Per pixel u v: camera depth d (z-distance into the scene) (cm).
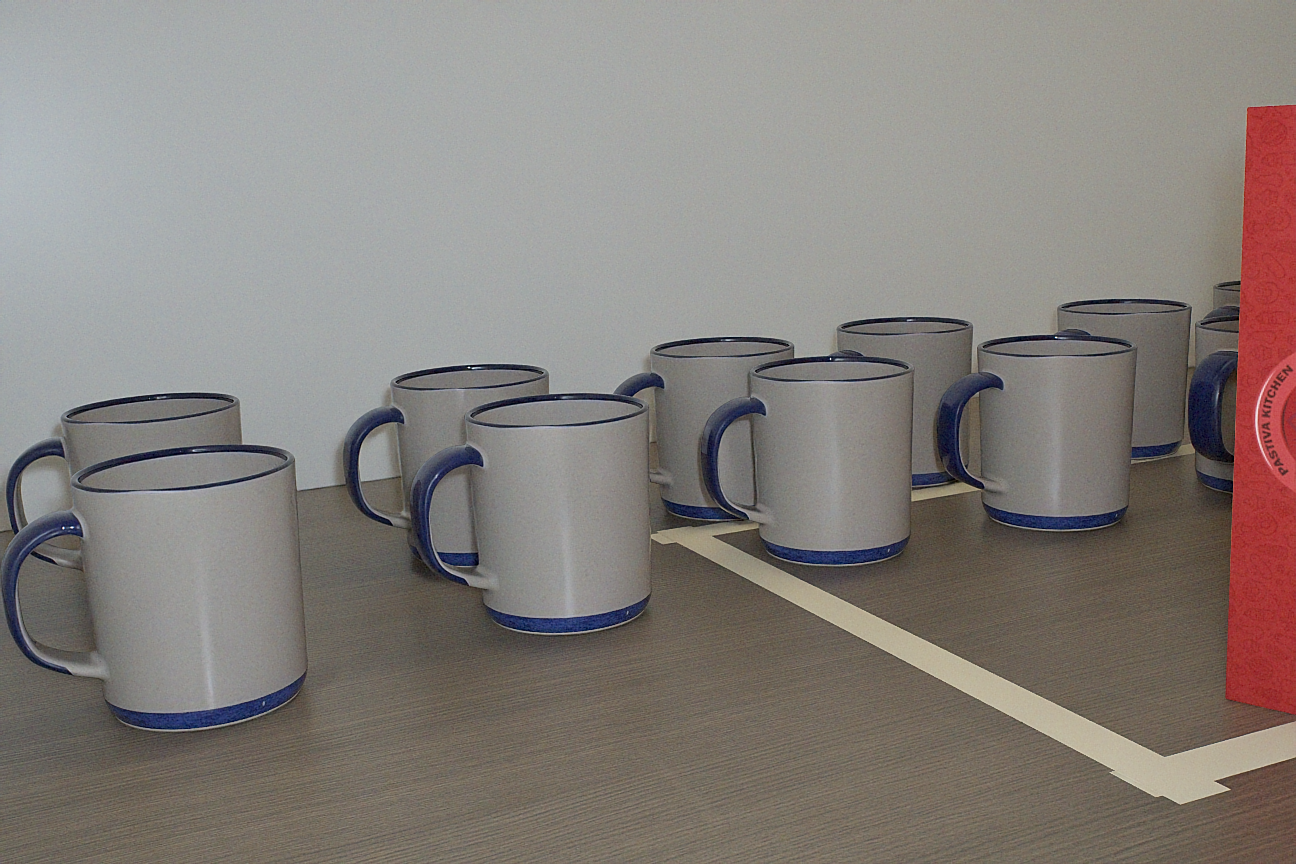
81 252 85.0
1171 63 119.1
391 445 95.2
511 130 95.3
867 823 44.2
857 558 70.7
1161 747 48.7
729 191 103.1
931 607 64.3
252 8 87.0
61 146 83.7
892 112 108.1
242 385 90.3
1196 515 77.7
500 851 43.5
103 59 83.9
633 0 97.6
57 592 72.6
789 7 102.9
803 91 104.5
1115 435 74.7
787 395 69.7
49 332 85.0
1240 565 51.3
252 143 88.3
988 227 113.6
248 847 44.4
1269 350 49.3
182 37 85.6
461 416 71.5
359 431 72.3
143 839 45.3
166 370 88.2
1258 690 51.6
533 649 61.1
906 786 46.6
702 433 72.0
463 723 53.5
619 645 61.2
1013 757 48.5
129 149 85.3
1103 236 118.9
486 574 63.4
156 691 53.1
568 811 45.9
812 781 47.3
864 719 52.2
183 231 87.3
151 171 86.0
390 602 68.6
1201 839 42.3
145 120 85.4
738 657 59.1
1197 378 78.8
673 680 56.9
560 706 54.7
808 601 65.8
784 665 58.0
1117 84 117.0
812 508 70.3
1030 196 115.0
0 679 60.3
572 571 61.7
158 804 47.7
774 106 103.6
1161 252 121.9
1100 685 54.4
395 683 57.9
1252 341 49.6
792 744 50.3
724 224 103.4
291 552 55.4
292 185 89.7
